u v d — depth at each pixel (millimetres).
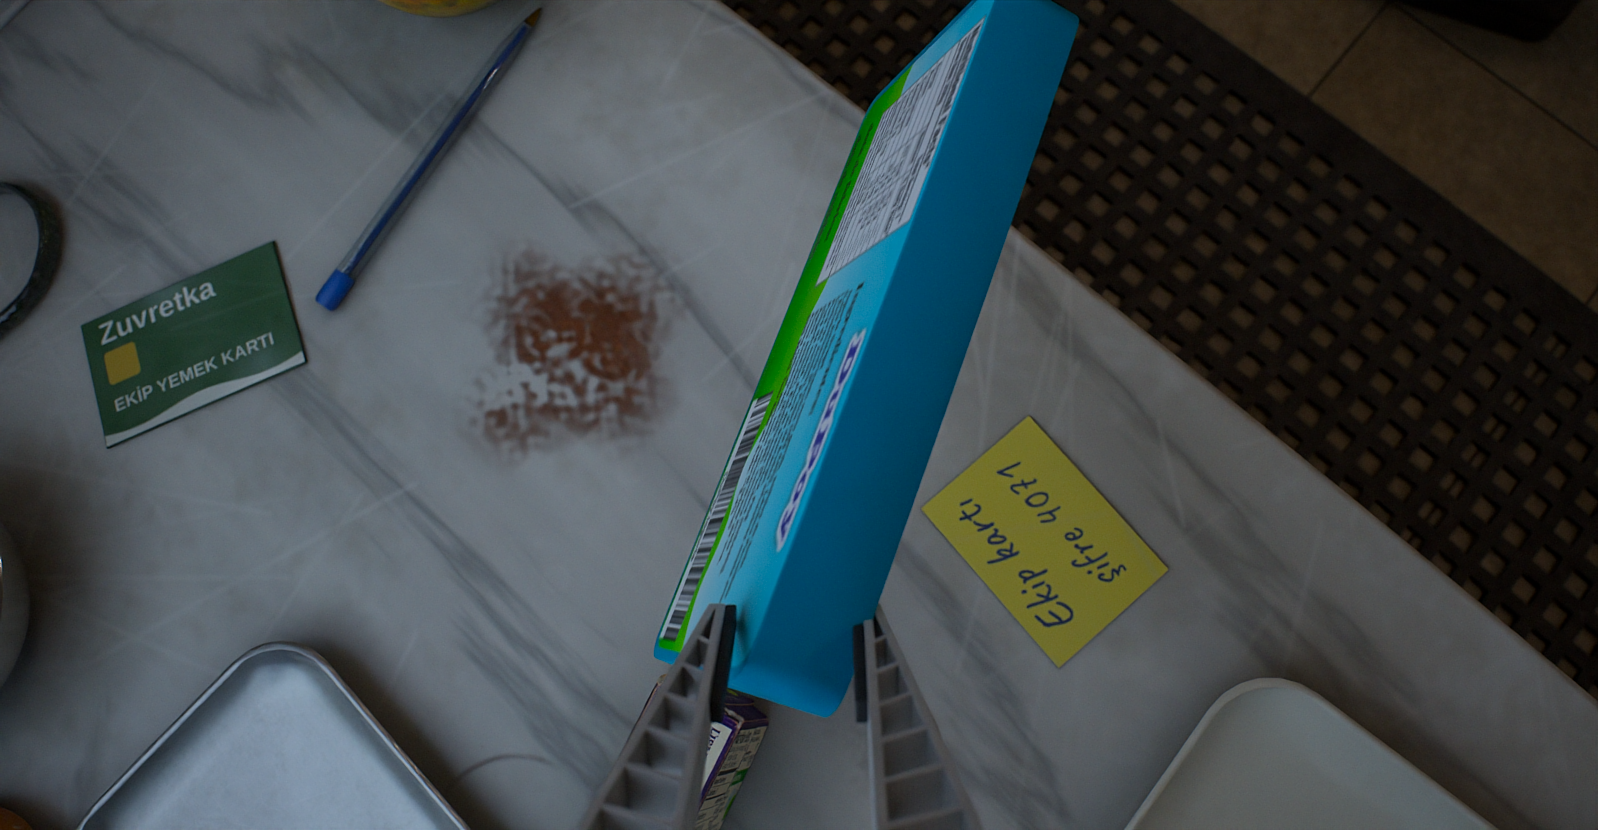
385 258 455
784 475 229
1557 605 1238
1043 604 398
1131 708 388
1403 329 1319
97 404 451
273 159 472
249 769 408
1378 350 1316
